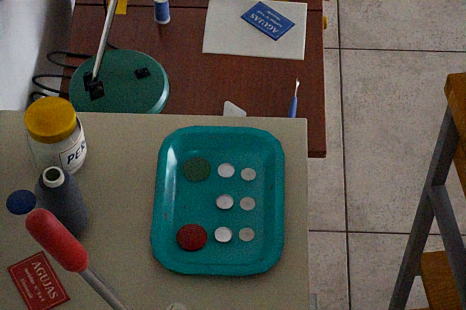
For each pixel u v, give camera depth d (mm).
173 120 1401
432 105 2555
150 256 1273
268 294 1242
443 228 1490
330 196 2392
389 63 2637
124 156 1364
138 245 1282
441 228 1499
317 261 2288
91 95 1554
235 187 1334
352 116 2533
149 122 1398
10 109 1483
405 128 2512
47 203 1216
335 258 2293
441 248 2309
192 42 1671
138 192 1330
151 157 1363
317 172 2432
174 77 1627
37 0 1646
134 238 1288
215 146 1369
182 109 1588
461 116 1304
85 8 1716
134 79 1590
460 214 2363
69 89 1588
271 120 1401
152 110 1562
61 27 1859
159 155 1339
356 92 2579
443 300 1707
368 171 2435
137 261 1269
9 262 1267
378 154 2464
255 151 1365
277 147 1347
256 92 1609
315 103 1596
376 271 2273
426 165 2446
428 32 2702
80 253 845
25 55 1571
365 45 2674
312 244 2314
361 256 2296
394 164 2447
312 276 2265
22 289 1242
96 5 1725
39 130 1265
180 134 1359
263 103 1596
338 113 2539
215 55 1655
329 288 2248
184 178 1342
